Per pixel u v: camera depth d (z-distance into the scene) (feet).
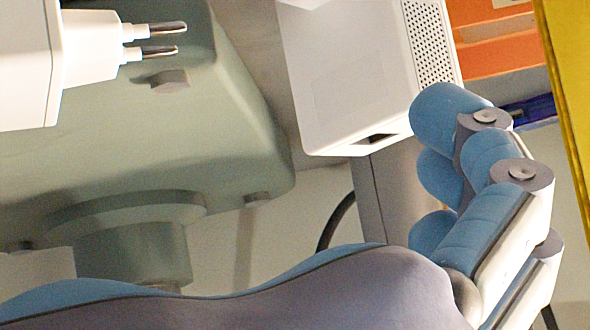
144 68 1.593
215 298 0.647
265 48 1.937
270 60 1.999
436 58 1.539
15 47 1.066
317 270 0.671
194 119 1.863
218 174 2.228
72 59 1.141
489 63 2.095
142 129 1.854
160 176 2.151
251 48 1.923
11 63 1.064
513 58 2.097
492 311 0.781
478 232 0.751
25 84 1.109
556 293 2.759
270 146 2.132
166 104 1.761
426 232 0.949
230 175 2.255
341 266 0.672
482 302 0.727
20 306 0.594
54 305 0.597
